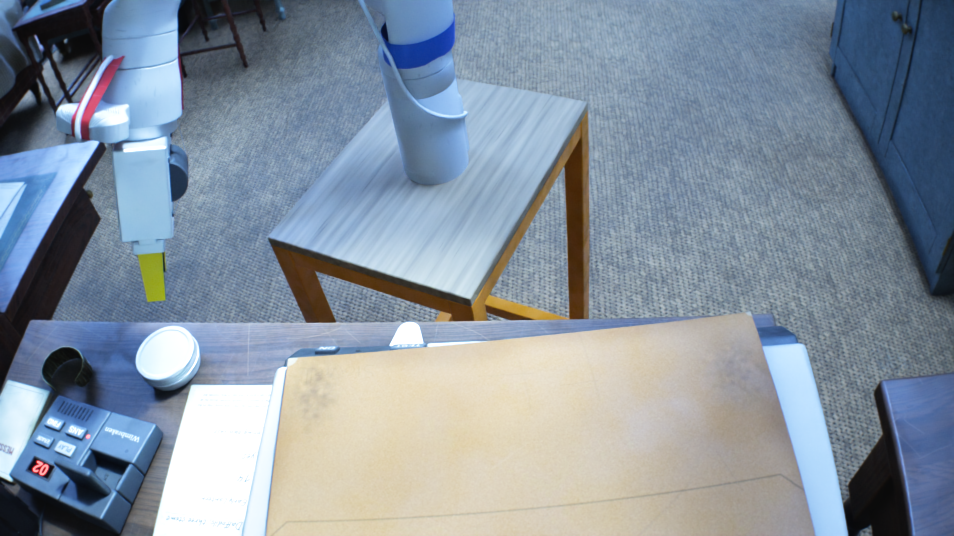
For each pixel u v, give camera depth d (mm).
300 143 2244
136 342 745
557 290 1720
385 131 1077
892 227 1727
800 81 2203
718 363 463
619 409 449
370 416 467
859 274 1638
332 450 452
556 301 1698
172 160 596
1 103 2423
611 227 1840
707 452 420
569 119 1047
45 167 1022
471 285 850
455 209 942
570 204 1205
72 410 659
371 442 453
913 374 1422
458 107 927
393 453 446
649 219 1845
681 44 2406
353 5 2878
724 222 1808
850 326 1539
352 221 949
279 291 1819
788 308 1600
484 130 1050
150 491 616
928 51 1429
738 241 1759
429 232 918
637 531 392
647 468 419
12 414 681
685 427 434
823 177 1883
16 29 2115
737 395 444
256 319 1763
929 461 501
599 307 1671
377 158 1034
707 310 1627
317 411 473
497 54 2468
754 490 398
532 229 1867
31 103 2807
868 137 1959
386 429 459
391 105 907
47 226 913
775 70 2256
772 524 381
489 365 484
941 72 1376
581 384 466
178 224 2052
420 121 901
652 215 1853
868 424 1363
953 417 523
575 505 409
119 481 589
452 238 906
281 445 458
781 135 2022
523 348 490
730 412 437
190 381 702
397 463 441
